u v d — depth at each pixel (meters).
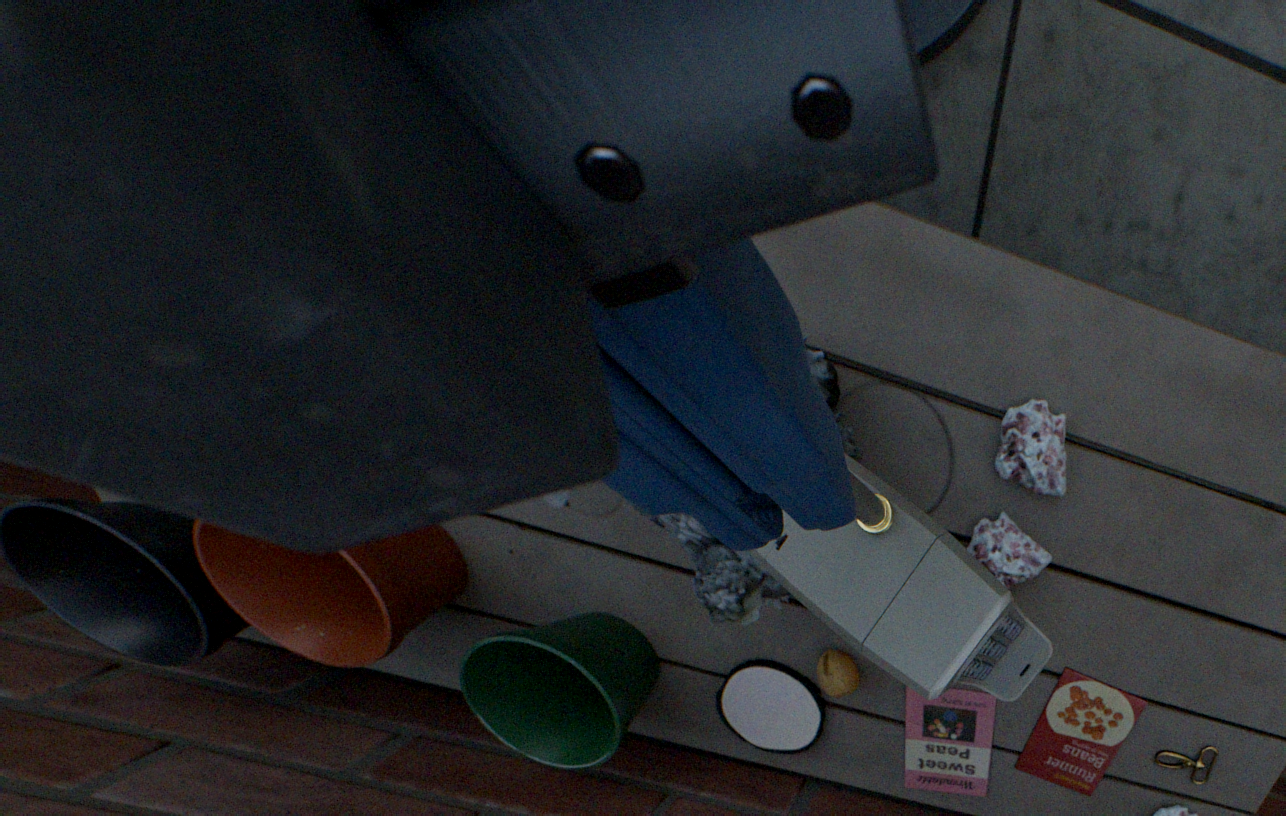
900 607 0.204
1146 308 0.425
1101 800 0.668
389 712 0.589
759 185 0.054
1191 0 0.820
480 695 0.507
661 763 0.636
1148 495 0.493
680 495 0.112
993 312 0.428
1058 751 0.629
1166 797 0.663
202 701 0.539
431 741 0.574
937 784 0.657
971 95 0.876
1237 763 0.636
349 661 0.485
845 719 0.619
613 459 0.054
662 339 0.079
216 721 0.527
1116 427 0.466
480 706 0.509
